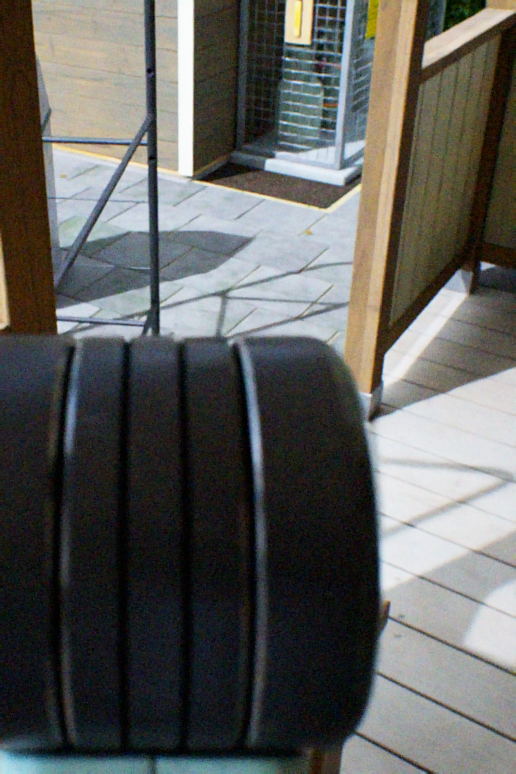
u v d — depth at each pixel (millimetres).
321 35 4535
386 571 2024
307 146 4224
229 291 3218
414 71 2071
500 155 2930
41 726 192
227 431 190
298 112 4336
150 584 179
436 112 2415
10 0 954
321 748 203
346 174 4137
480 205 3002
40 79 2904
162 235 3657
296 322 3014
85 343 217
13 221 1052
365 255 2304
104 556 180
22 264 1087
